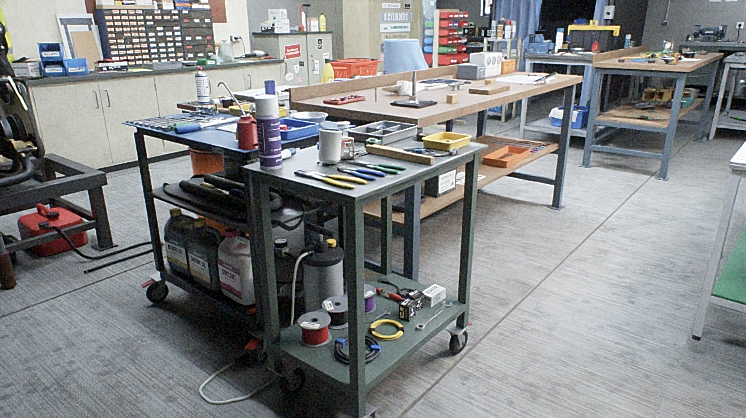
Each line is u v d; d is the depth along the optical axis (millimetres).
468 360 2041
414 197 2135
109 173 4496
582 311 2375
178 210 2349
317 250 2003
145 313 2373
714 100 7953
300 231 3270
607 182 4202
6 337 2200
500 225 3351
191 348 2122
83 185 2844
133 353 2092
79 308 2416
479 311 2379
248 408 1796
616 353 2080
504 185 4138
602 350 2099
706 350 2096
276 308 1718
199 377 1951
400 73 3002
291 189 1468
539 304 2434
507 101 2569
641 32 8159
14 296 2522
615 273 2723
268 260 1644
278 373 1770
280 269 2408
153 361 2043
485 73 3271
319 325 1720
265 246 1621
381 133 1900
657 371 1974
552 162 4778
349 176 1448
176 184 2393
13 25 4206
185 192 2284
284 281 2274
